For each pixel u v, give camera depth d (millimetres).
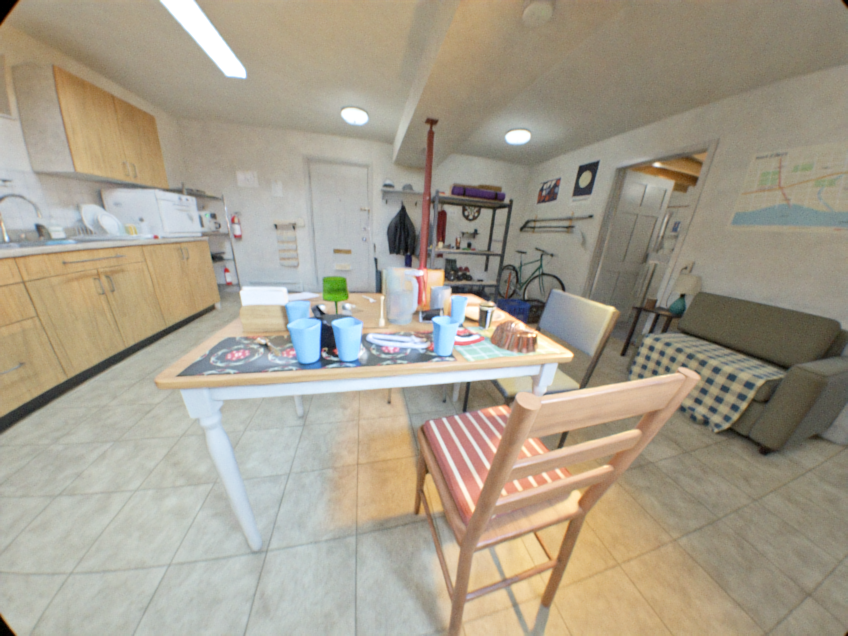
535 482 597
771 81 1545
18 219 1468
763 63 1406
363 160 3686
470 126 2326
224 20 1468
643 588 739
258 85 2245
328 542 830
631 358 2013
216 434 598
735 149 1820
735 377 1367
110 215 1982
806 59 1275
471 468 624
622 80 1834
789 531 886
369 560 790
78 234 1881
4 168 1358
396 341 748
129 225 1911
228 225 3527
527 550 844
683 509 994
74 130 1569
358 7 1380
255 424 1317
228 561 746
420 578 754
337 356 634
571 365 2232
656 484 1110
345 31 1572
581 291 3373
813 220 1457
